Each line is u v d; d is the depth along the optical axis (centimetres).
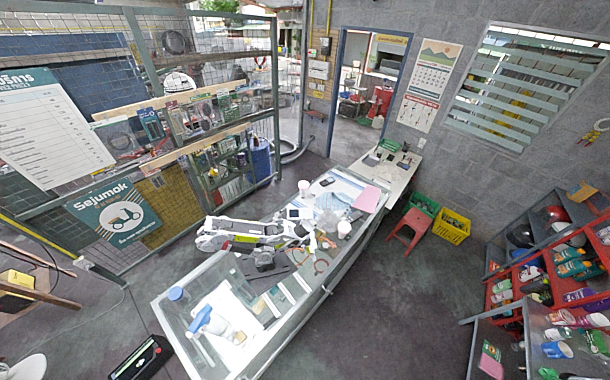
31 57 62.5
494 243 208.9
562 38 615.9
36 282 116.0
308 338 140.0
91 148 94.0
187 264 175.4
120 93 97.3
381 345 137.9
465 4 122.6
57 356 106.1
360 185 137.7
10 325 113.3
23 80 62.8
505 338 118.2
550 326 85.3
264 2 486.5
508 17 111.6
